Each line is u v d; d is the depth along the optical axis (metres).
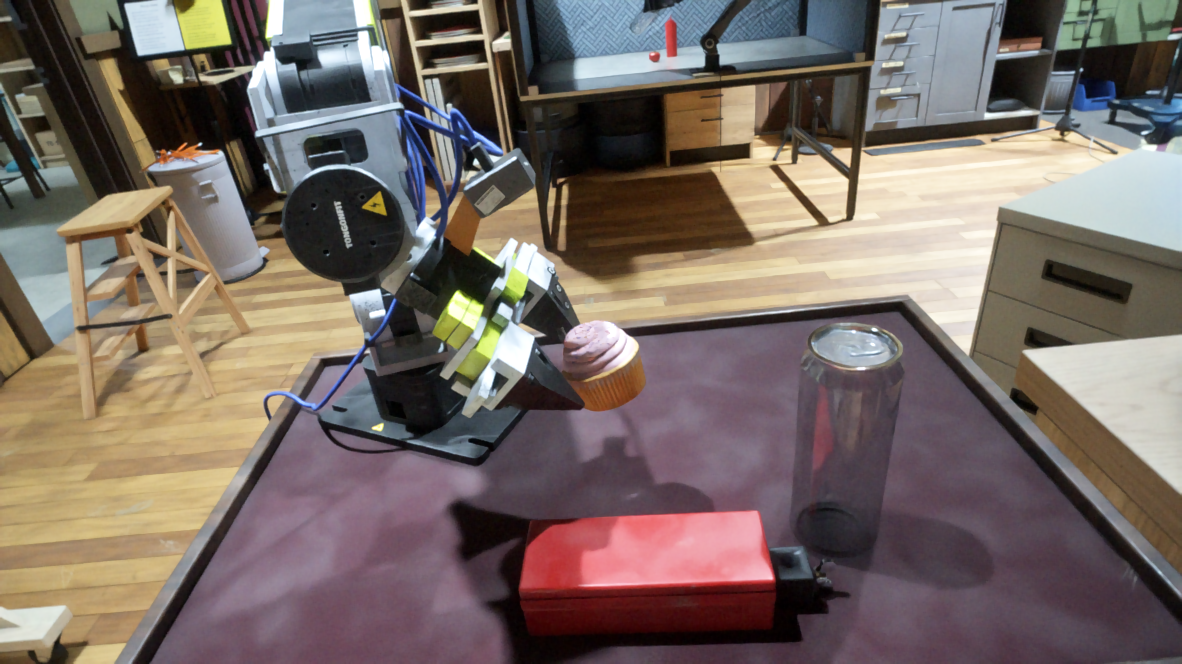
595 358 0.484
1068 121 3.829
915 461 0.584
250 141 4.570
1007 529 0.510
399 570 0.532
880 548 0.506
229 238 3.140
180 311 2.256
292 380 2.367
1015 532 0.507
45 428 2.247
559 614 0.454
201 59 4.106
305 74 0.410
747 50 3.345
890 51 3.850
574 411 0.695
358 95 0.420
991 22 3.795
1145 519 0.591
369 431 0.681
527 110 2.876
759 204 3.455
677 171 4.084
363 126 0.395
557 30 3.631
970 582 0.473
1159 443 0.602
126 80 3.416
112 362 2.615
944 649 0.432
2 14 5.665
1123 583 0.460
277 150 0.386
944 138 4.162
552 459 0.632
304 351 2.544
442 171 4.065
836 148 4.191
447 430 0.670
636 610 0.449
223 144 3.633
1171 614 0.437
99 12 3.269
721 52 3.368
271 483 0.640
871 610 0.461
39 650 1.384
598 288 2.776
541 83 3.079
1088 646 0.424
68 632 1.501
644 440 0.643
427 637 0.476
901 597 0.468
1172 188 1.357
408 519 0.581
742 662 0.437
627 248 3.115
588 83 2.959
